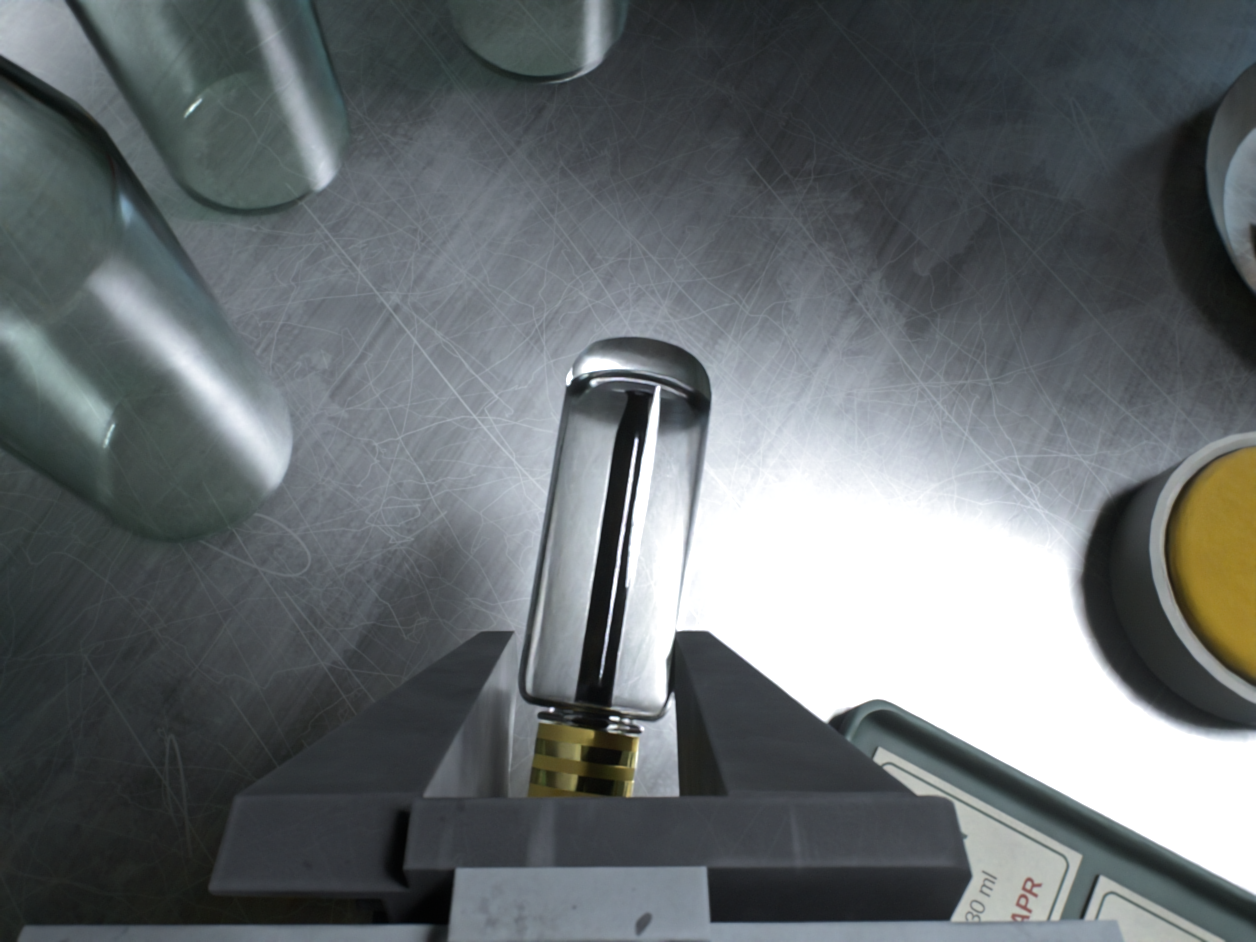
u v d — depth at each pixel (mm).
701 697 145
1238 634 271
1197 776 291
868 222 340
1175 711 297
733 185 342
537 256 330
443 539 301
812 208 340
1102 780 290
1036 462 317
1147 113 359
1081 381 327
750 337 325
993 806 282
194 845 273
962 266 337
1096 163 352
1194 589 275
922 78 358
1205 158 354
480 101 346
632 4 361
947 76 359
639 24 359
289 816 103
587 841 96
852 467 314
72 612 289
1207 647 276
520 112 346
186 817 275
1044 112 357
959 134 352
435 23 355
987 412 322
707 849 95
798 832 97
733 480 311
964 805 280
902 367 325
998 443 319
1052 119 356
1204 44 369
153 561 295
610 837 96
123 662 286
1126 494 316
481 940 90
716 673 161
